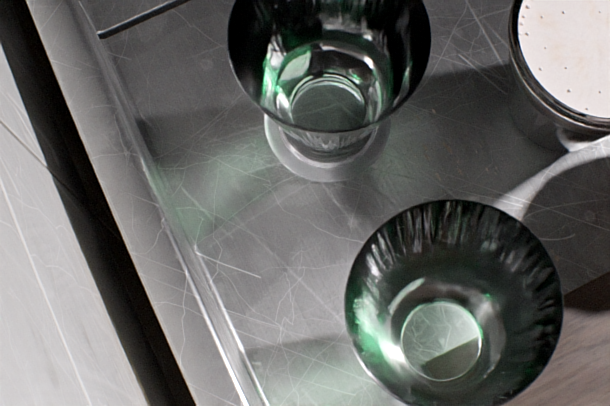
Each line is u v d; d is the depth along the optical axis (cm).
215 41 52.3
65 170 47.3
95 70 41.3
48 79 56.9
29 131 41.3
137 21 53.1
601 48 43.4
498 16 52.3
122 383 36.2
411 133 50.8
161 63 52.0
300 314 48.7
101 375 33.0
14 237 29.3
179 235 43.7
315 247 49.5
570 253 49.1
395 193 50.0
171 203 49.8
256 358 48.2
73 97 41.1
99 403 30.5
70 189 46.3
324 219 49.8
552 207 49.7
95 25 52.5
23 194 33.8
